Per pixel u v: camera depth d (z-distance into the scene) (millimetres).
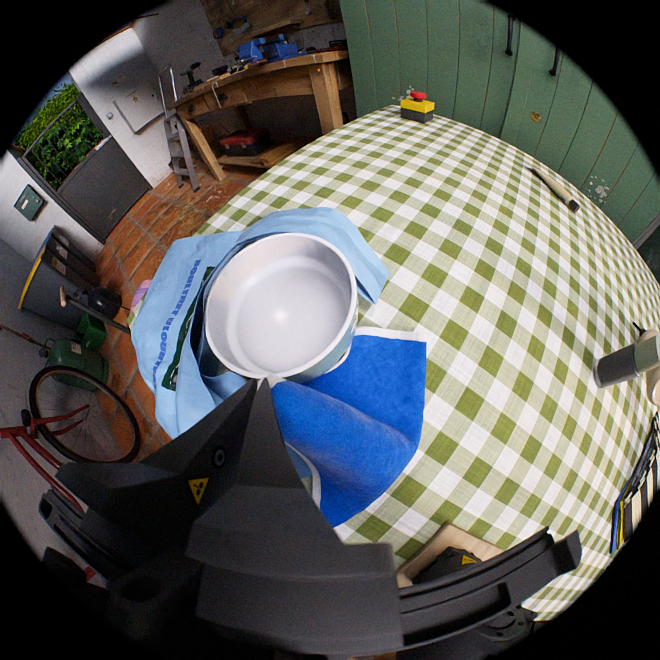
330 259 183
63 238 1193
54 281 830
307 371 144
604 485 87
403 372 198
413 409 186
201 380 152
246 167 1649
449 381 193
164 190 1915
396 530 152
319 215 207
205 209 1506
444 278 229
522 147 347
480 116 359
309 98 1008
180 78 989
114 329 1272
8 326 454
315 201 300
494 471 153
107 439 922
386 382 200
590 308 177
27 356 583
